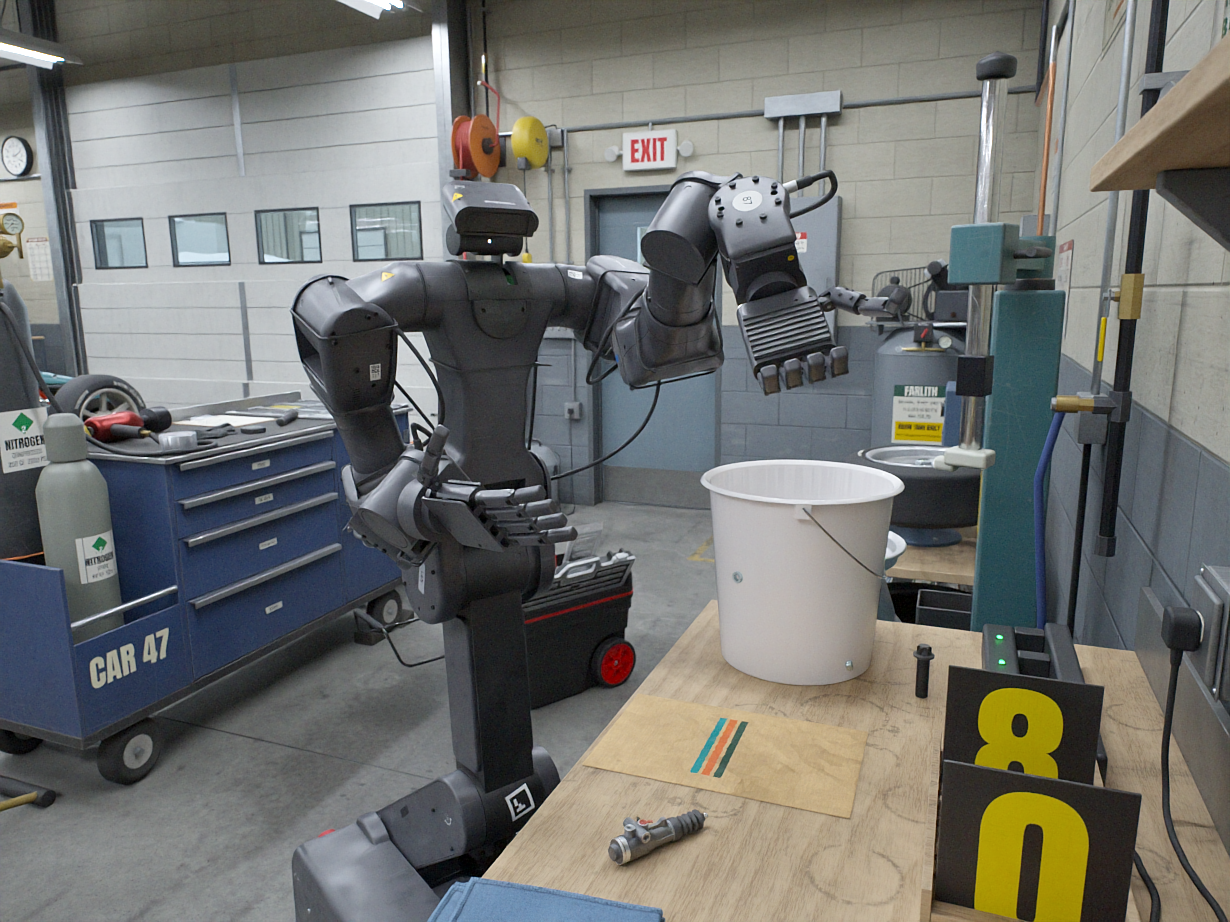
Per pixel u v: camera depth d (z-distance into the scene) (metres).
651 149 5.275
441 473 0.967
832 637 1.151
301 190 6.207
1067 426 2.495
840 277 5.054
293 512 3.063
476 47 5.637
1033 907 0.655
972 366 1.494
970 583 2.485
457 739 1.494
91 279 7.140
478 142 5.409
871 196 4.912
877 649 1.285
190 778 2.617
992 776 0.642
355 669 3.369
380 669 3.367
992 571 1.742
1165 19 1.178
